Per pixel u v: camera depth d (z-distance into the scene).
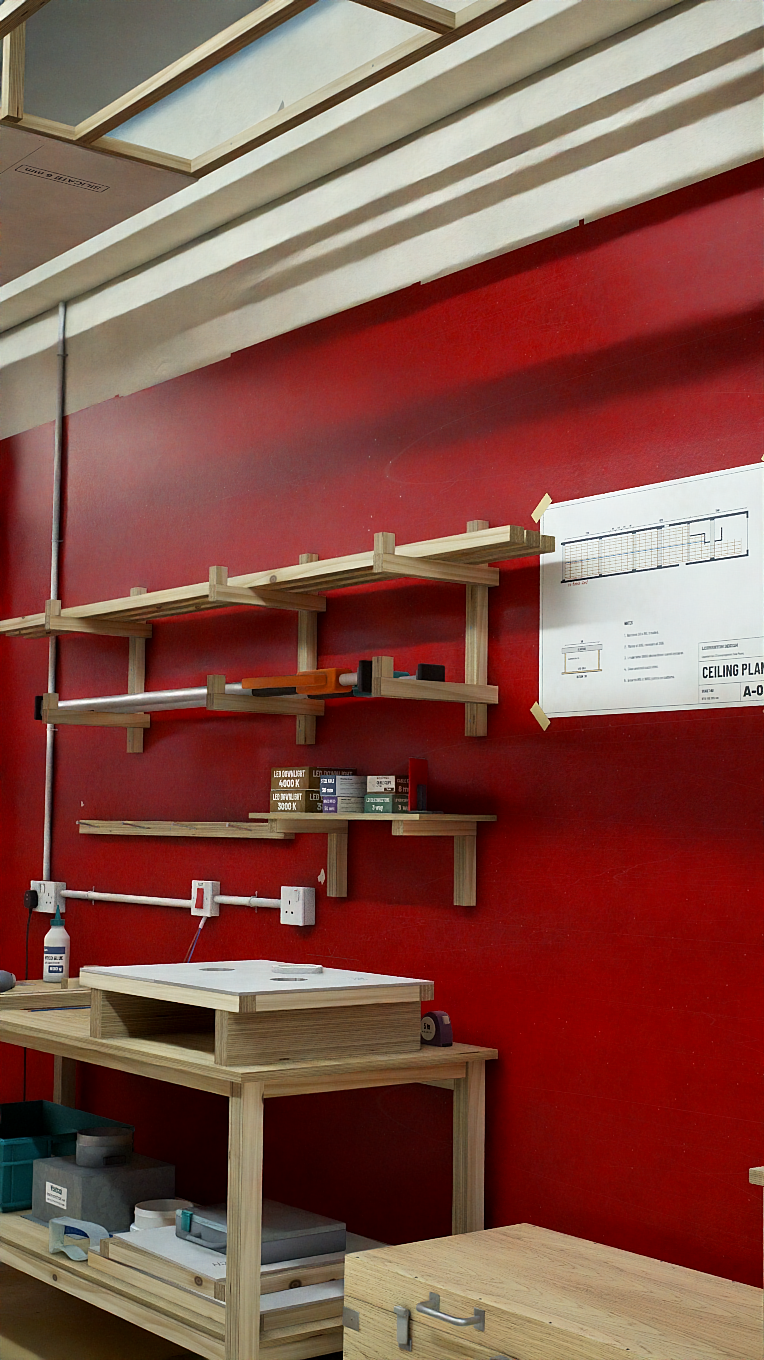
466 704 3.559
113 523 4.847
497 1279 2.853
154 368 4.715
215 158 3.814
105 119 3.611
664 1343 2.512
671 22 3.250
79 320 5.079
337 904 3.921
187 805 4.453
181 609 4.352
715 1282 2.852
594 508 3.338
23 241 4.354
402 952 3.727
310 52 3.931
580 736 3.335
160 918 4.527
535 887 3.410
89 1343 4.086
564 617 3.387
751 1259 2.939
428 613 3.722
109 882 4.751
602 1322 2.614
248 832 4.168
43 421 5.227
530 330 3.514
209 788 4.375
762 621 2.996
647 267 3.264
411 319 3.827
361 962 3.839
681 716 3.133
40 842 5.088
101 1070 4.727
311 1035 3.260
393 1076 3.324
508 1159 3.428
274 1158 4.060
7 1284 4.594
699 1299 2.748
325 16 3.892
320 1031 3.272
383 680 3.351
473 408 3.642
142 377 4.764
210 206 4.336
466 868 3.536
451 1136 3.567
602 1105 3.234
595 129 3.397
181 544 4.550
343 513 3.987
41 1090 4.996
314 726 4.023
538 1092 3.371
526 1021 3.409
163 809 4.546
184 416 4.575
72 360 5.100
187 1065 3.217
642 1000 3.169
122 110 3.558
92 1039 3.515
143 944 4.588
